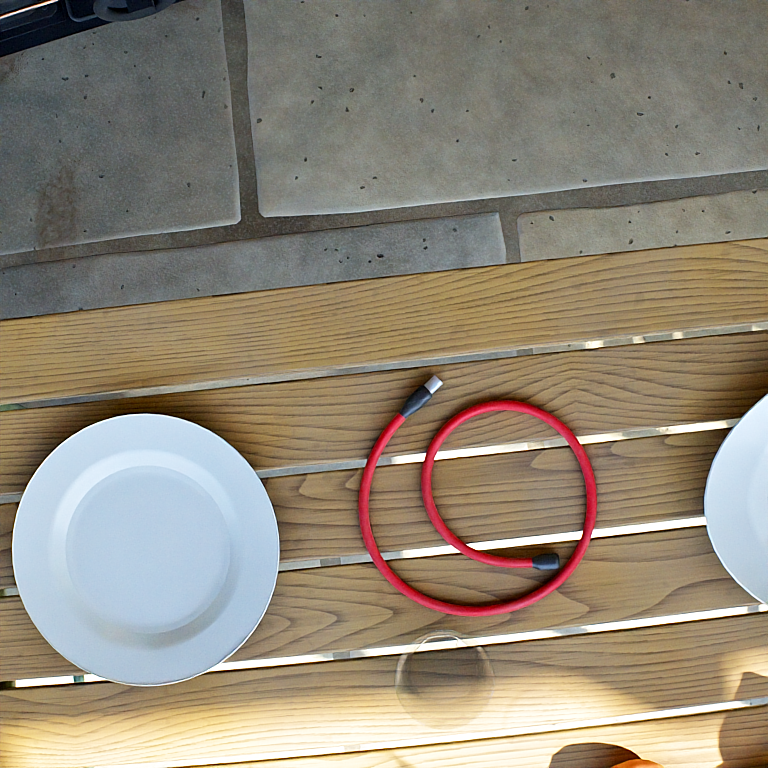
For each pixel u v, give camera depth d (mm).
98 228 2022
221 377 1271
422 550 1968
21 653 1255
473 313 1269
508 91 2020
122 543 1256
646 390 1258
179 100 2034
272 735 1242
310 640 1248
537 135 2013
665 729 1231
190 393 1271
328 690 1244
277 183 2018
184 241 2018
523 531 1250
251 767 1240
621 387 1259
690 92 2011
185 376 1272
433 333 1268
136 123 2033
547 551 1248
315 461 1262
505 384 1262
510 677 1240
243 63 2038
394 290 1273
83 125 2036
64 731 1248
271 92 2031
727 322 1261
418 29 2032
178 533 1255
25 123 2039
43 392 1275
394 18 2034
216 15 2044
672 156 2004
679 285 1265
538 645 1241
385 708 1241
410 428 1261
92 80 2041
